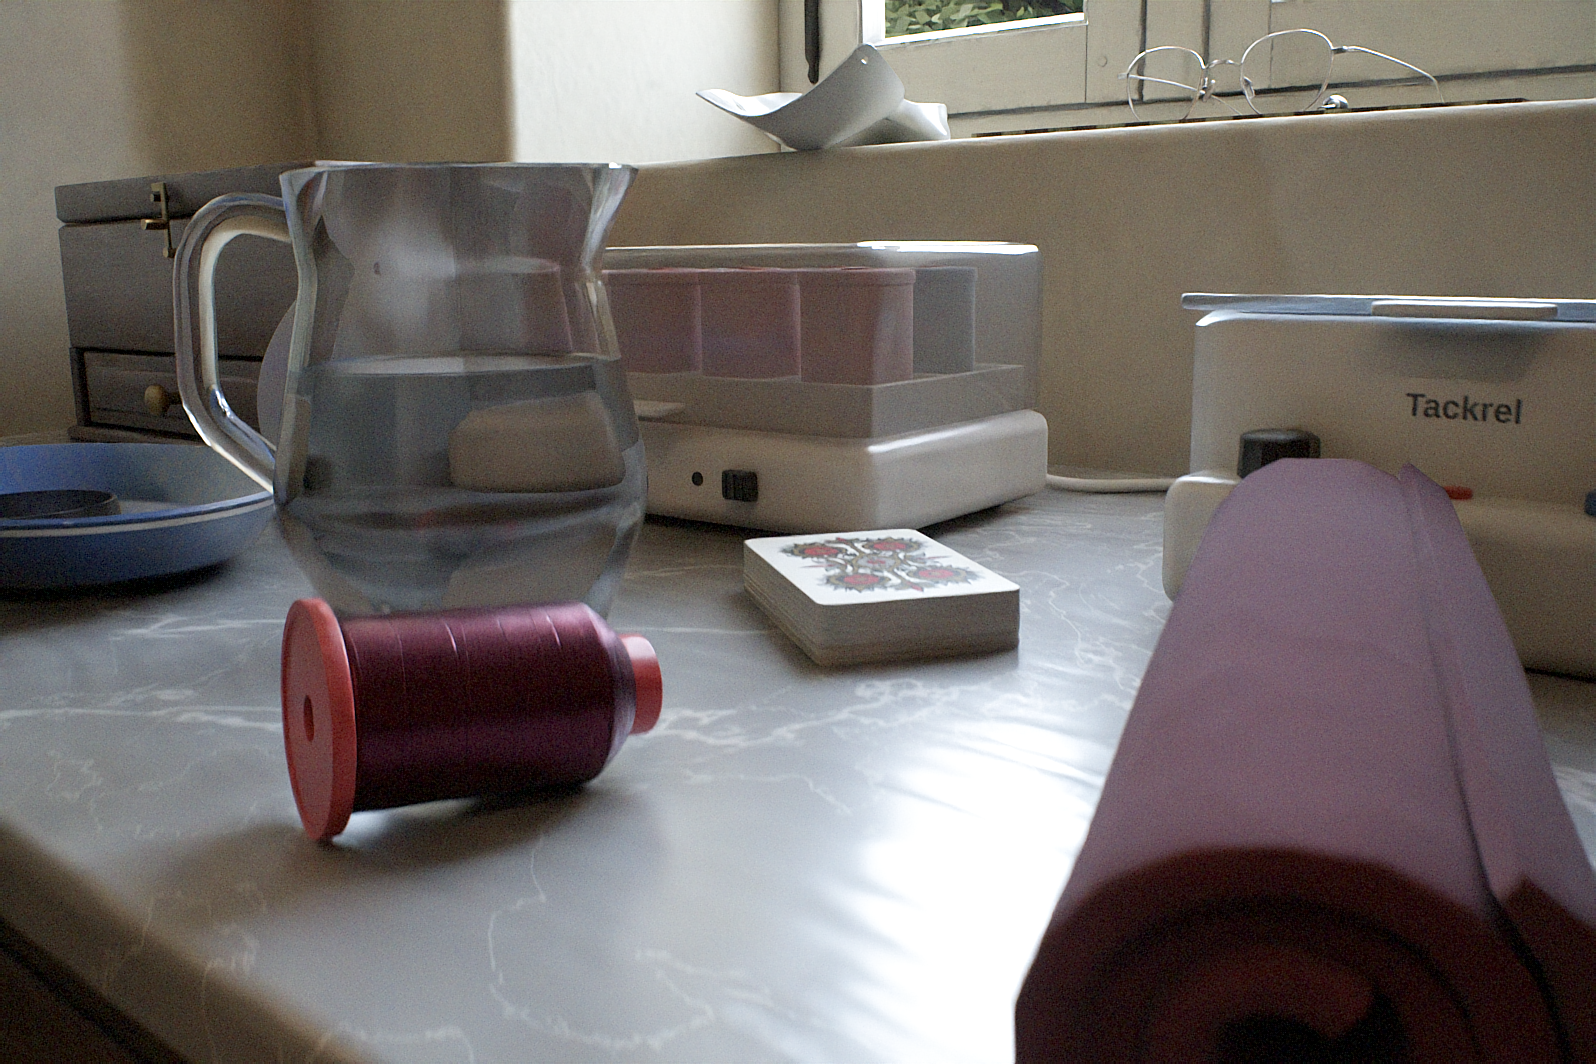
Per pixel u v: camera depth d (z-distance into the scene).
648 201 0.873
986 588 0.372
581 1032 0.191
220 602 0.435
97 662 0.371
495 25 0.941
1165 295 0.660
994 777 0.282
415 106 1.012
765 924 0.222
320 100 1.091
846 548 0.425
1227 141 0.629
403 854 0.249
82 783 0.284
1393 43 0.834
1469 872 0.131
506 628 0.263
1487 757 0.149
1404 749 0.155
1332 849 0.129
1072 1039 0.139
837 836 0.255
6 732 0.316
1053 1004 0.138
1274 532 0.263
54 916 0.246
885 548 0.424
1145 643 0.376
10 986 0.346
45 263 0.963
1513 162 0.553
